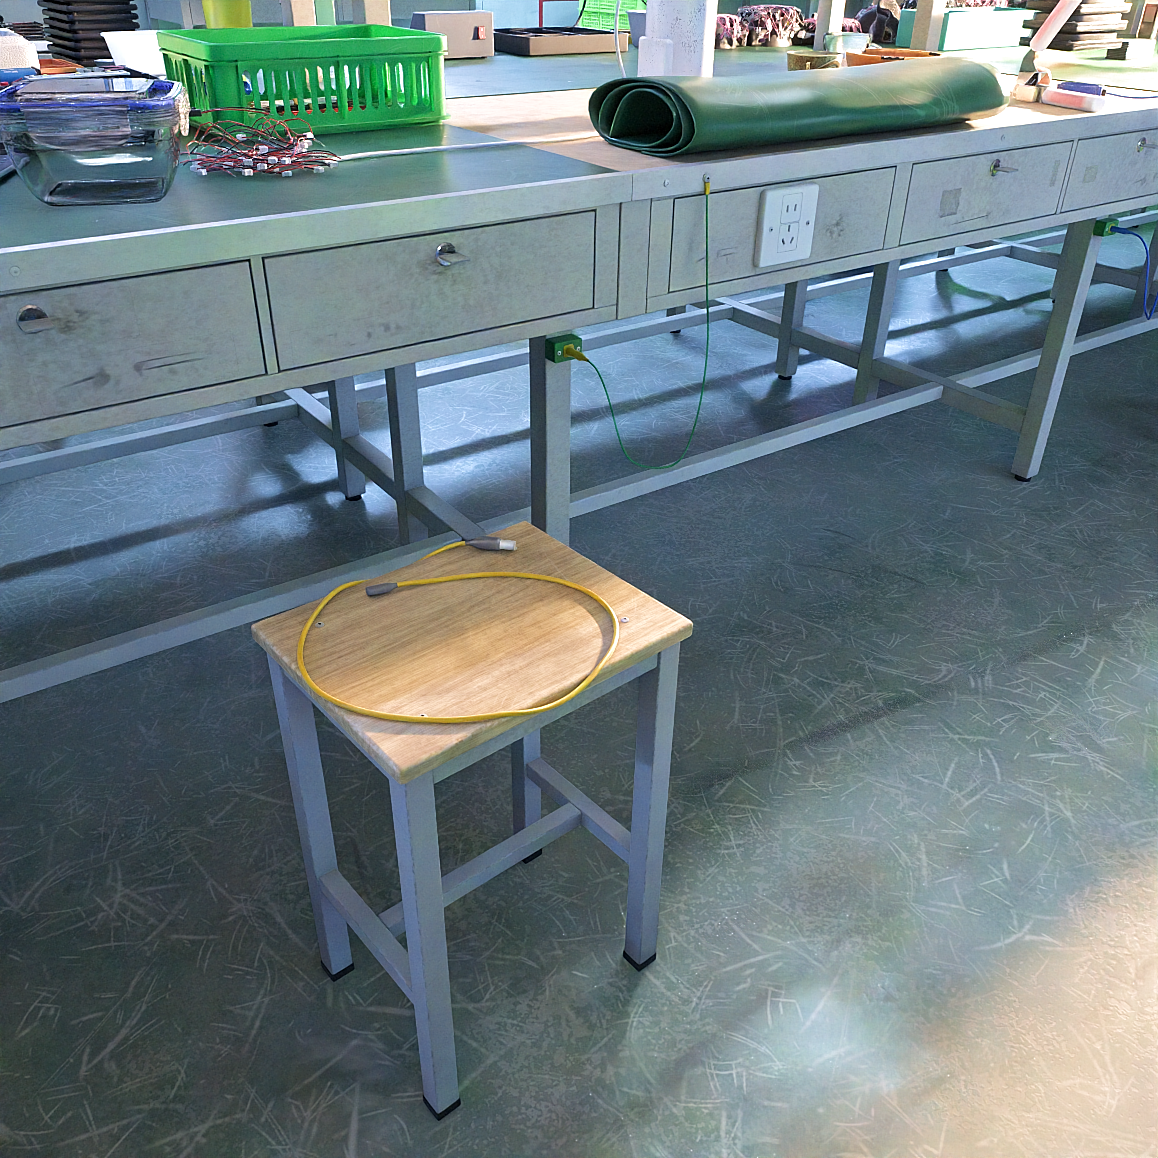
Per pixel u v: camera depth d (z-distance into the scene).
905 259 3.675
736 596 1.771
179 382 0.879
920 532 1.973
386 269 0.943
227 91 1.148
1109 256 3.753
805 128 1.171
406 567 0.969
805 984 1.114
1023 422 2.118
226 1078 1.013
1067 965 1.140
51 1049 1.036
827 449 2.289
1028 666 1.611
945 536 1.961
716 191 1.129
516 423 2.386
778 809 1.338
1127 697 1.548
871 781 1.385
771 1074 1.025
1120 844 1.295
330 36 1.369
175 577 1.796
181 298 0.849
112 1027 1.058
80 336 0.817
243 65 1.144
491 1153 0.954
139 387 0.861
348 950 1.102
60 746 1.420
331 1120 0.979
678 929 1.173
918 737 1.463
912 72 1.315
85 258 0.791
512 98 1.543
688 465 1.885
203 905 1.192
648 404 2.495
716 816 1.325
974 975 1.127
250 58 1.140
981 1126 0.983
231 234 0.846
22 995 1.088
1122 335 2.610
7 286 0.769
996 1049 1.052
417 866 0.802
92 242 0.789
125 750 1.415
